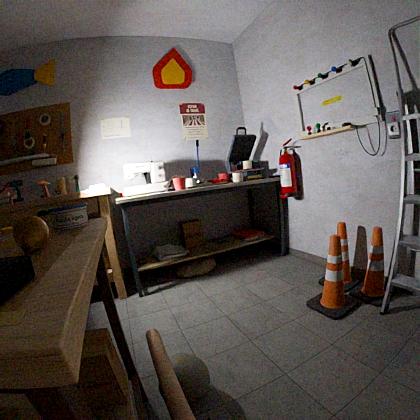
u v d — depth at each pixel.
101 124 2.095
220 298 1.622
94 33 1.896
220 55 2.534
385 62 1.047
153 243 2.380
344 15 1.174
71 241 0.382
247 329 1.212
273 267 2.045
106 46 2.023
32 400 0.112
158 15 1.852
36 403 0.113
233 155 2.319
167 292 1.808
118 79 2.117
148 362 1.004
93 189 1.622
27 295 0.160
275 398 0.711
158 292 1.821
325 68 1.496
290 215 2.230
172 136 2.387
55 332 0.111
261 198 2.657
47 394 0.118
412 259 1.122
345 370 0.756
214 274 2.079
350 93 1.363
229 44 2.571
